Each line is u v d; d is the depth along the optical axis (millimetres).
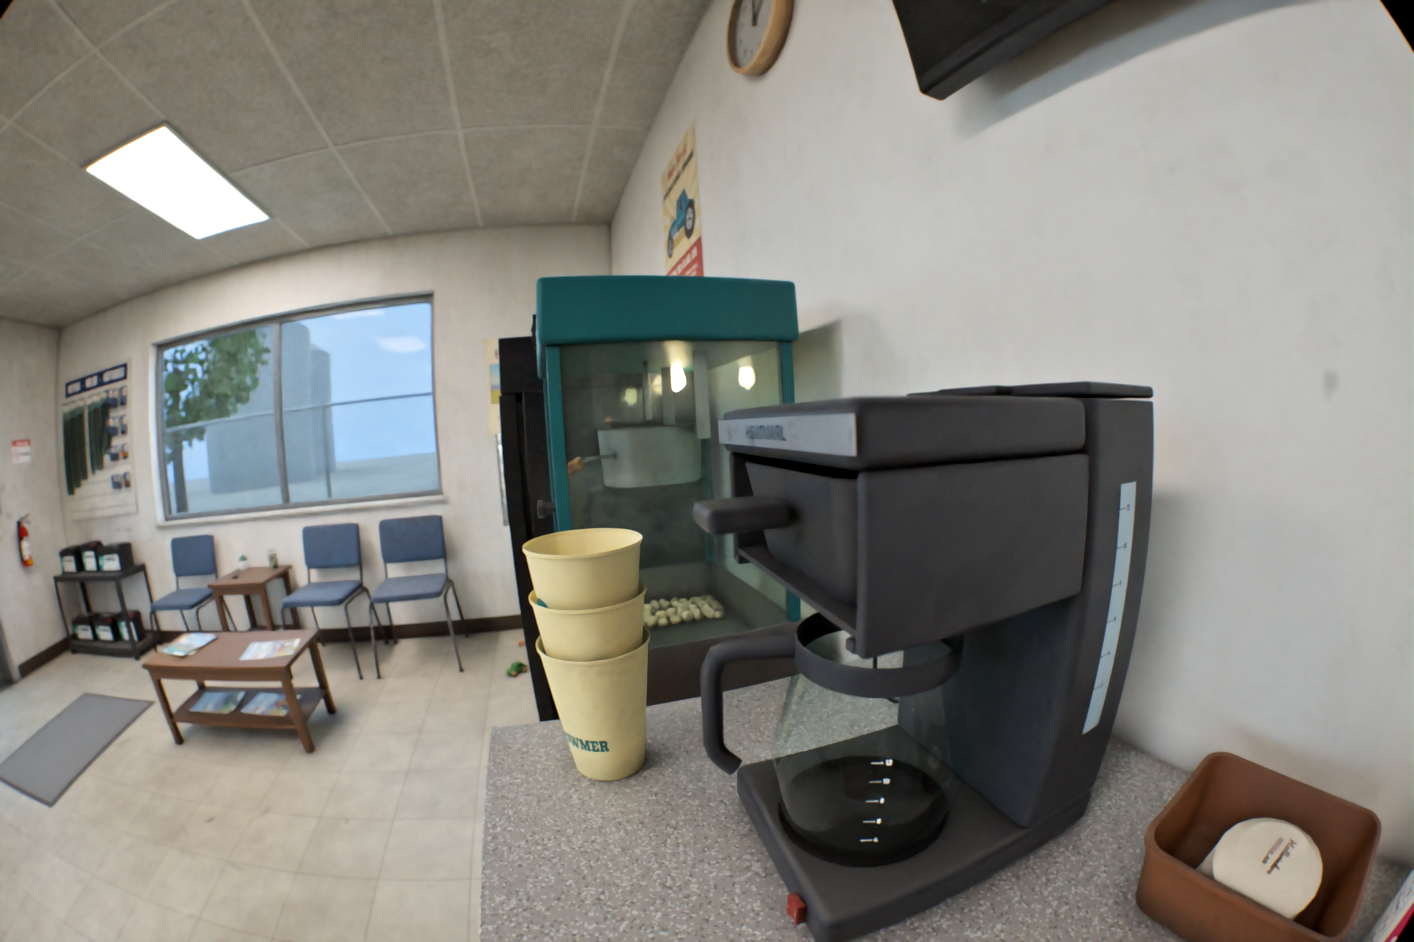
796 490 272
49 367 1651
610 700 424
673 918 275
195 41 597
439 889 1062
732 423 343
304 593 2380
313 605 2291
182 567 2281
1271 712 208
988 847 259
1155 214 300
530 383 1326
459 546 3052
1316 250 150
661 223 1923
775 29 813
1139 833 243
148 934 386
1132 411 238
